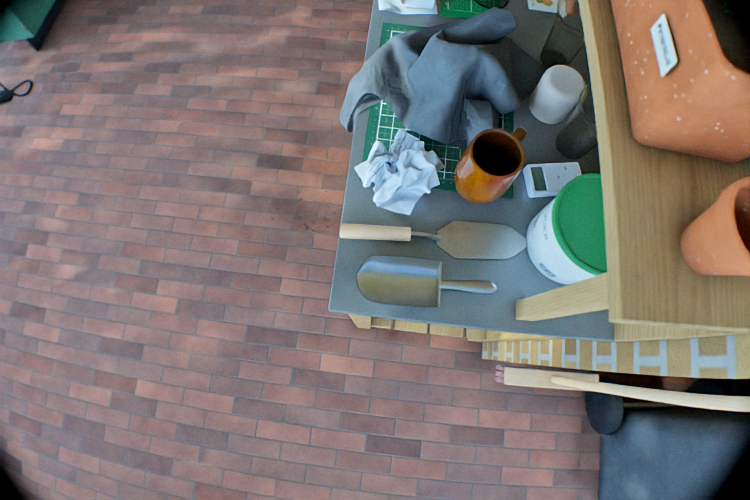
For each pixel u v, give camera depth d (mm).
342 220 636
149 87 1721
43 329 1409
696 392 1276
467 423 1322
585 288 394
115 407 1332
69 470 1260
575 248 499
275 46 1776
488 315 592
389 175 622
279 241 1509
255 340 1404
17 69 1787
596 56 407
